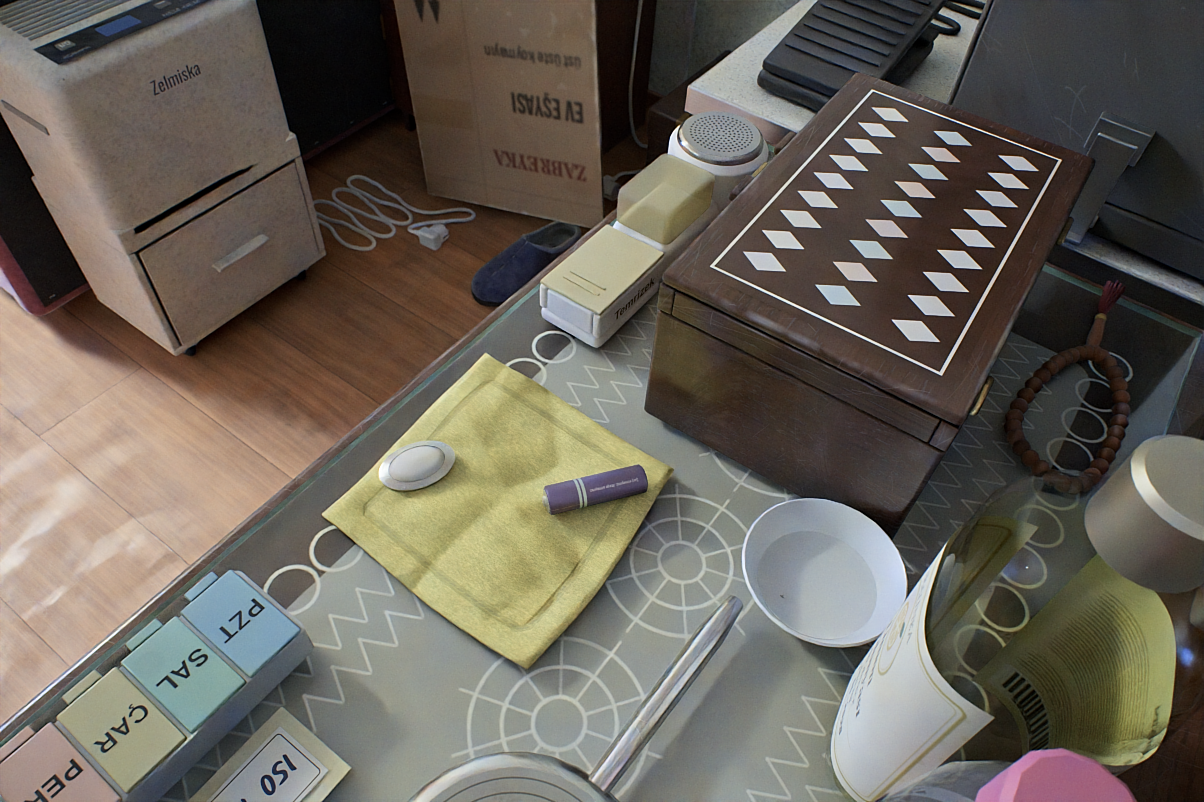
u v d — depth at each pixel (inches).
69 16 43.51
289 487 16.81
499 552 15.80
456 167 67.38
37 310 56.21
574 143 61.26
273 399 56.11
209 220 51.90
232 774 13.13
